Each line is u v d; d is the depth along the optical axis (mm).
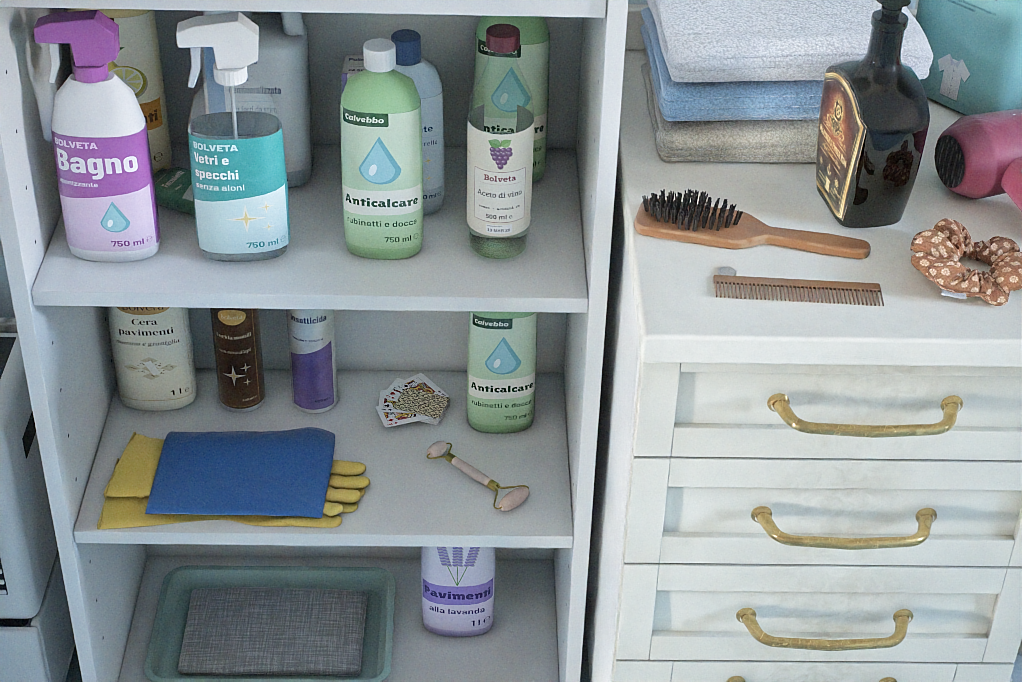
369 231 1730
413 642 2207
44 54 1736
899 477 1594
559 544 1907
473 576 2148
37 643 2055
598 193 1625
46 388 1762
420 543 1903
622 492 1666
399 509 1929
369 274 1731
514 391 2003
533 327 1960
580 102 1883
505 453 2014
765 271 1530
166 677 2144
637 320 1497
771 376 1530
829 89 1579
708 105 1642
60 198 1706
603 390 1921
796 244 1555
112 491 1920
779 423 1563
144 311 1970
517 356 1973
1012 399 1550
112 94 1632
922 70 1632
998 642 1729
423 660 2182
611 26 1521
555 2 1512
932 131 1750
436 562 2137
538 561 2336
